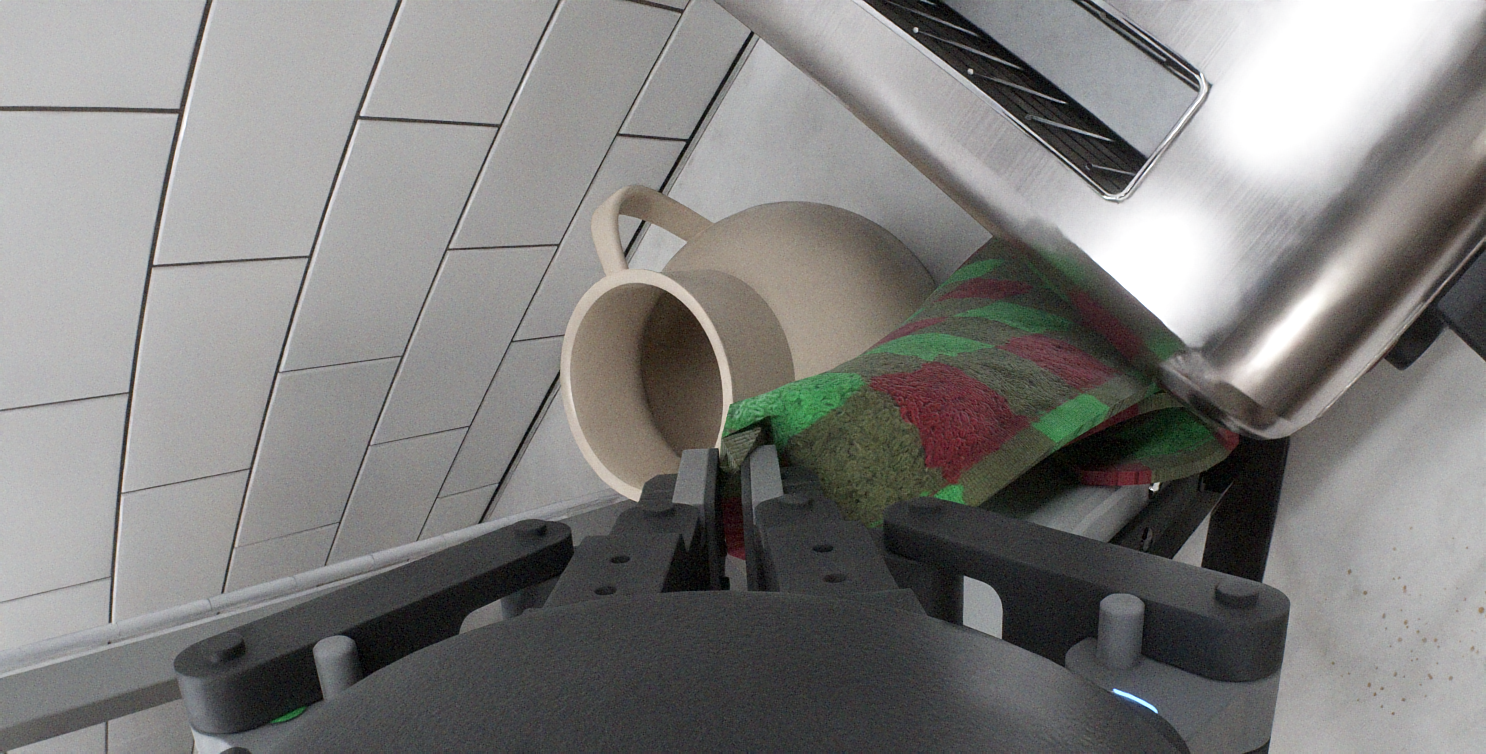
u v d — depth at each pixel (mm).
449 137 418
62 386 361
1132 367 227
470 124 423
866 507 177
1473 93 151
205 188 347
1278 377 187
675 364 464
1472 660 310
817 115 483
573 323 369
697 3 456
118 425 400
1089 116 299
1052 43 277
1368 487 335
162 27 286
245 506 509
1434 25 152
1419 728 325
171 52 296
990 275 303
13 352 331
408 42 364
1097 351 232
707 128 530
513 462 677
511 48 402
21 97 266
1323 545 349
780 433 182
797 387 181
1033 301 270
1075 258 208
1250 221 182
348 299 450
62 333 343
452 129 415
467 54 389
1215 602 94
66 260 322
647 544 113
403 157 408
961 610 131
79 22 263
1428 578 321
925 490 175
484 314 532
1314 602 353
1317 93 169
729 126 520
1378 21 159
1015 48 285
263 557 557
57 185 298
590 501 503
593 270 571
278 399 466
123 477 426
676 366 464
